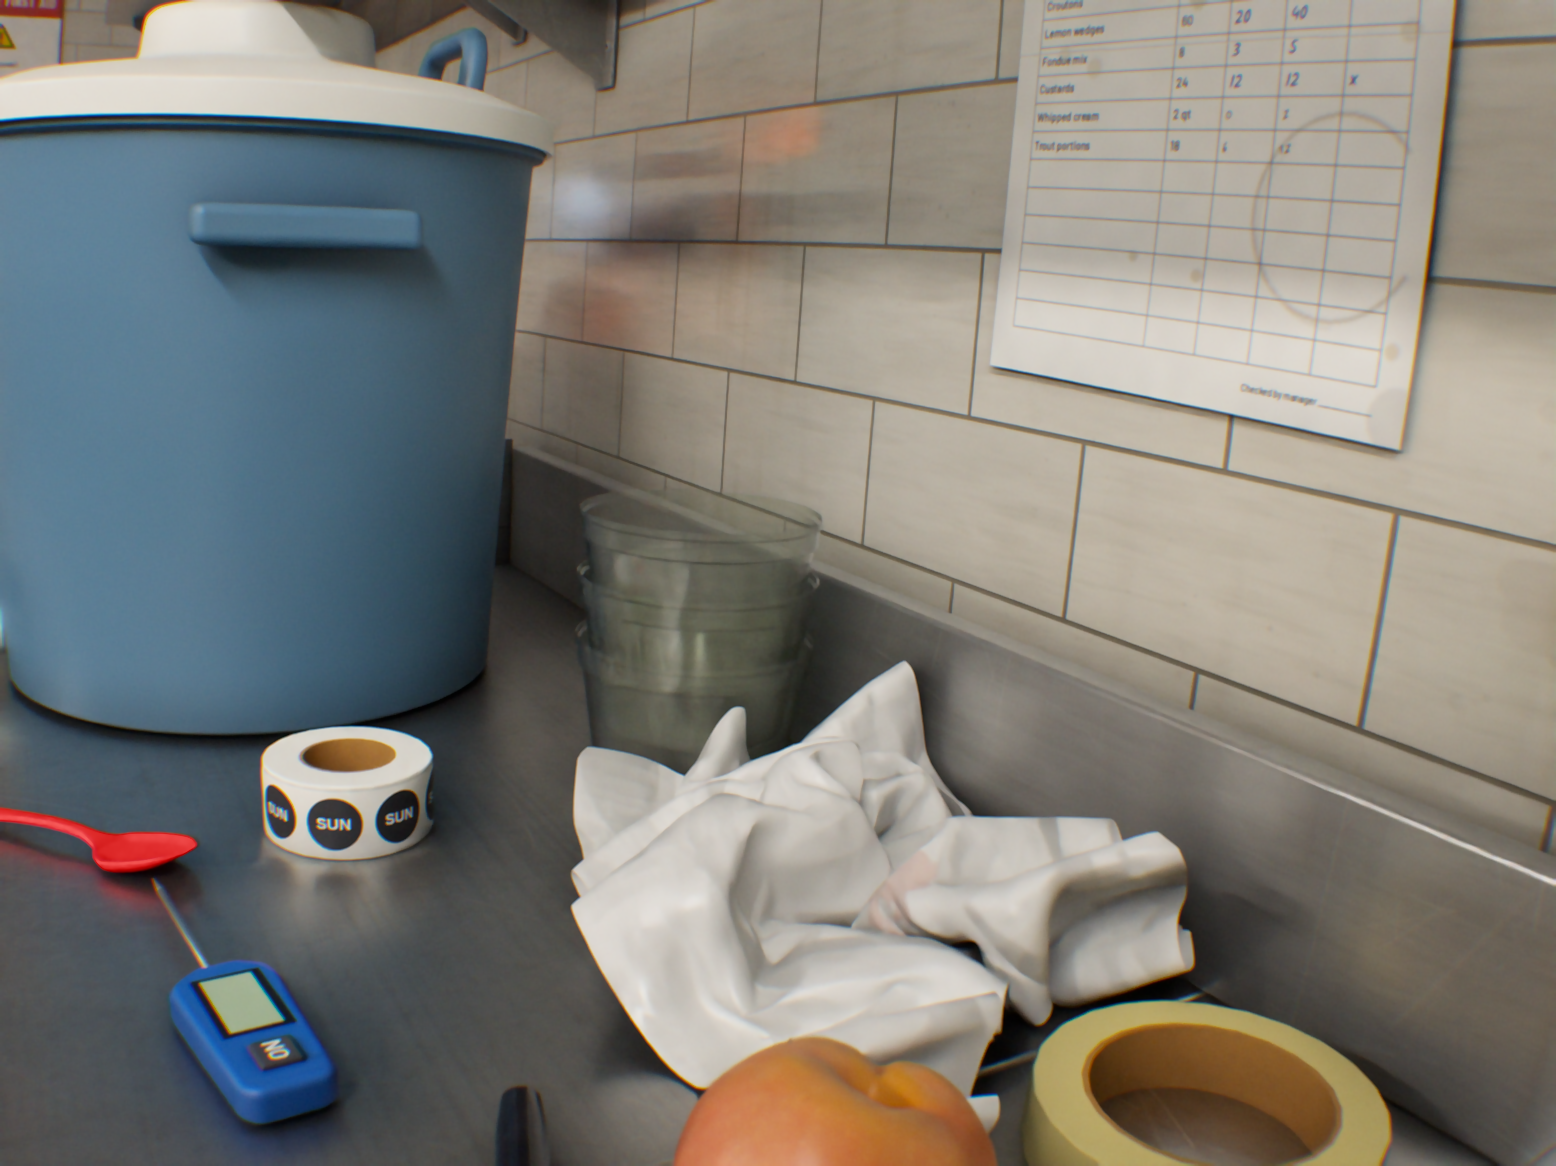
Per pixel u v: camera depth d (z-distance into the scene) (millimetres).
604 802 567
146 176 575
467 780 637
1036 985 421
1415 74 396
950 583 635
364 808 537
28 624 660
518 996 448
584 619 945
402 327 652
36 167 581
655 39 875
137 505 618
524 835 581
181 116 564
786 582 719
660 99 872
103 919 466
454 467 708
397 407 662
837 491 715
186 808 573
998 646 572
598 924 430
